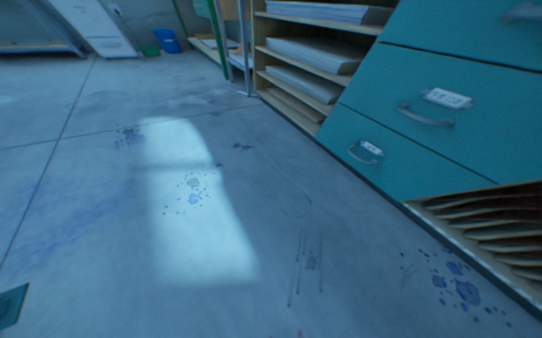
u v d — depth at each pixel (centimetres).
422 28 24.6
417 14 24.3
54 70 124.4
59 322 30.9
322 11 42.2
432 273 40.5
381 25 39.7
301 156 69.4
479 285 39.3
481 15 19.8
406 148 35.7
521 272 32.4
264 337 31.1
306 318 33.3
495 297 37.7
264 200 52.8
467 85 23.6
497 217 32.4
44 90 99.5
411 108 31.1
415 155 34.8
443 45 23.7
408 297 36.8
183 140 72.5
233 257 40.5
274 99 88.4
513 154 23.1
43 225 43.3
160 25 171.0
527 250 31.6
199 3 96.2
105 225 44.2
